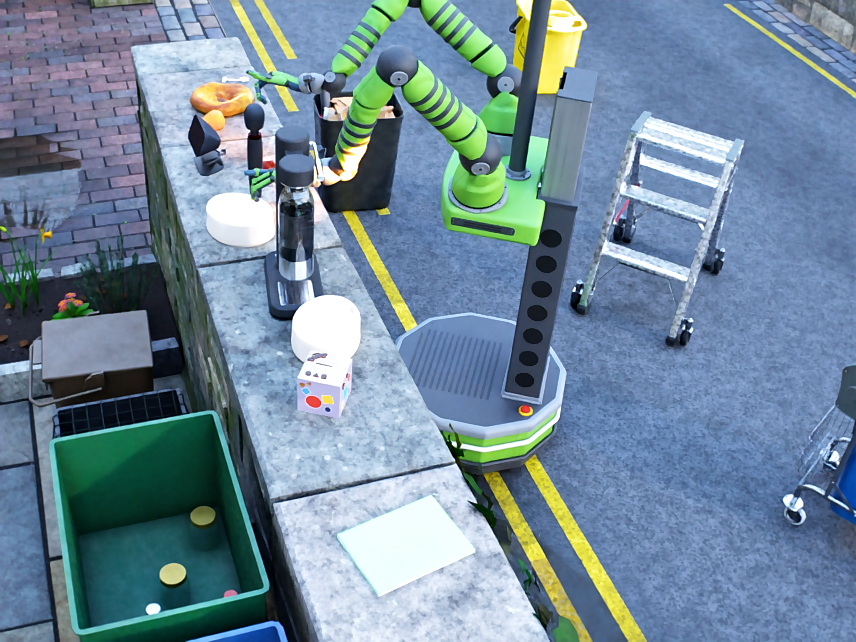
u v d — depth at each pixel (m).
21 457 3.380
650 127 4.066
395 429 2.324
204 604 2.009
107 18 6.282
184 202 2.980
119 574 2.438
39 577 3.010
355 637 1.881
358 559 2.013
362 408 2.368
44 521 3.187
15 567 3.028
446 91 2.573
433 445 2.293
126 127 5.200
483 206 2.871
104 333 3.323
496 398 3.451
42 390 3.618
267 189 3.075
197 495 2.585
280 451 2.237
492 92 3.132
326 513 2.111
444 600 1.964
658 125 4.087
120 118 5.269
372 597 1.956
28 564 3.043
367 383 2.435
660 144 3.975
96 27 6.150
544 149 3.207
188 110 3.426
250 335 2.536
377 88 2.503
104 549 2.492
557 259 3.088
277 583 2.410
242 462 2.661
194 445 2.477
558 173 2.927
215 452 2.502
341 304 2.510
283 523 2.084
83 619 2.116
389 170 4.651
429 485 2.199
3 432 3.460
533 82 2.858
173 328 3.848
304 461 2.221
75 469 2.384
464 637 1.903
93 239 4.403
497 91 3.115
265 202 2.883
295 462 2.216
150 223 4.312
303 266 2.534
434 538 2.073
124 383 3.244
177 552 2.509
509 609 1.964
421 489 2.188
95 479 2.426
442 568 2.026
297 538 2.053
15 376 3.546
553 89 5.919
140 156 4.986
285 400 2.365
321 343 2.427
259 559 2.111
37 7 6.337
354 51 3.030
